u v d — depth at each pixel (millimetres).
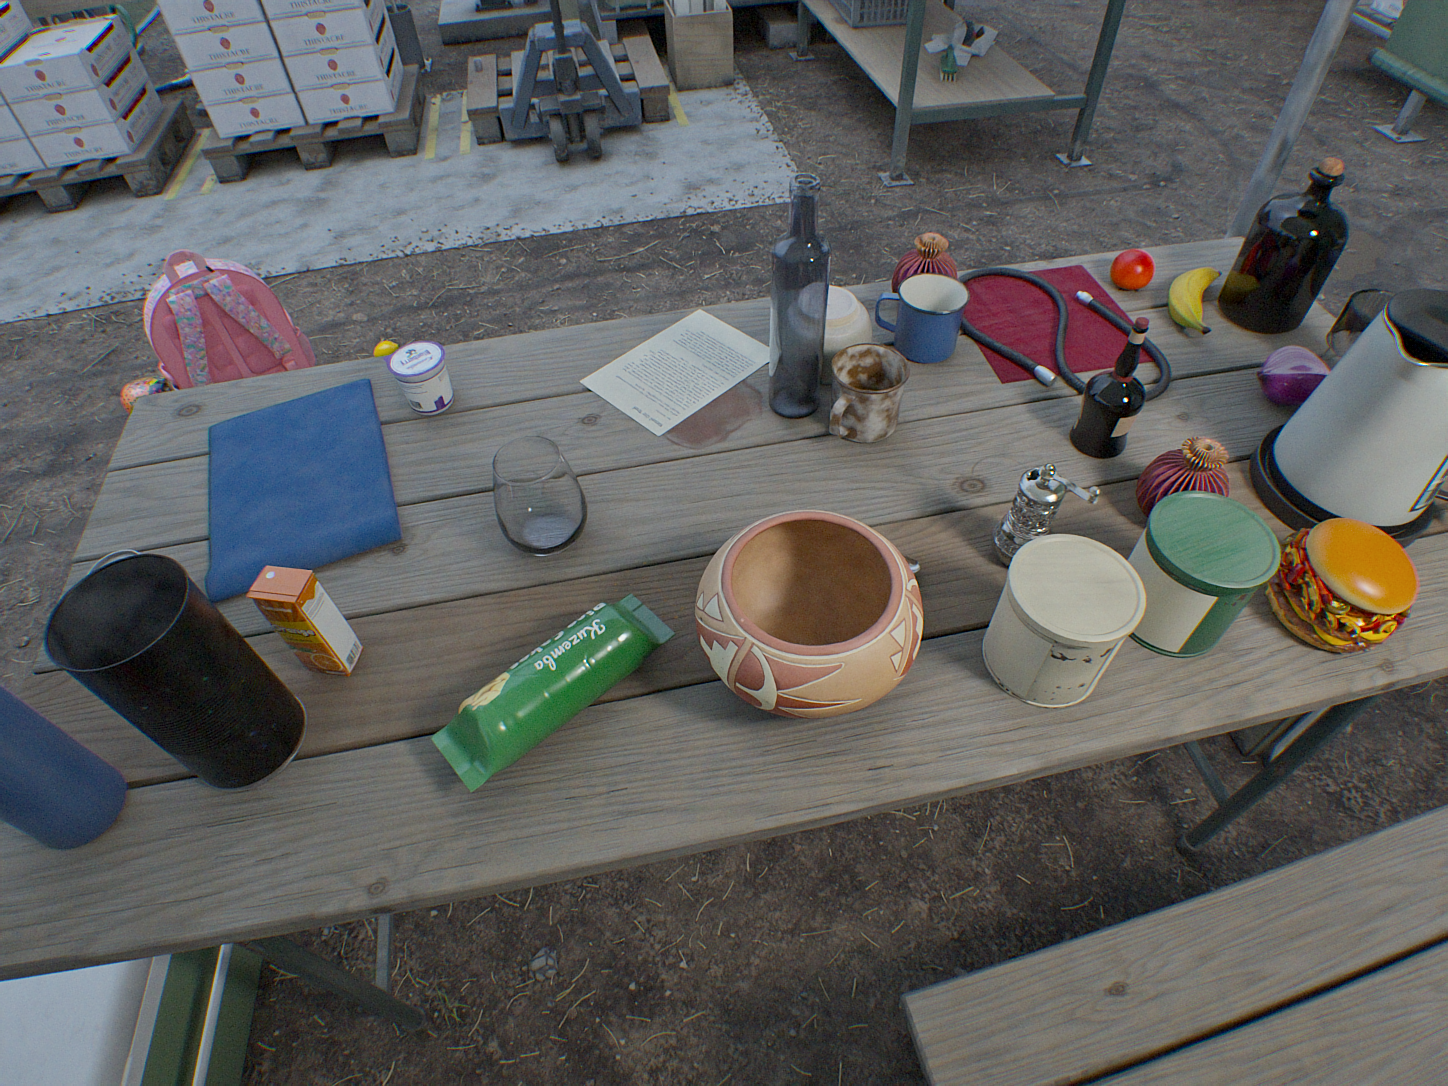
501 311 2393
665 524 843
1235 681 701
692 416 949
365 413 963
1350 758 1410
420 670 738
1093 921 1257
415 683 729
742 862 1339
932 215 2676
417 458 920
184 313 1835
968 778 654
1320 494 780
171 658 541
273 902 606
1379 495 745
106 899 608
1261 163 1267
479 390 995
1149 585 688
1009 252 2518
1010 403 950
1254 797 1130
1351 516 771
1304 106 1178
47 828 600
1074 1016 795
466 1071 1152
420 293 2475
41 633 1687
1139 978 814
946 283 985
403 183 2958
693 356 1021
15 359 2350
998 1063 772
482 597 789
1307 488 789
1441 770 1386
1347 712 938
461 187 2914
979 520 832
